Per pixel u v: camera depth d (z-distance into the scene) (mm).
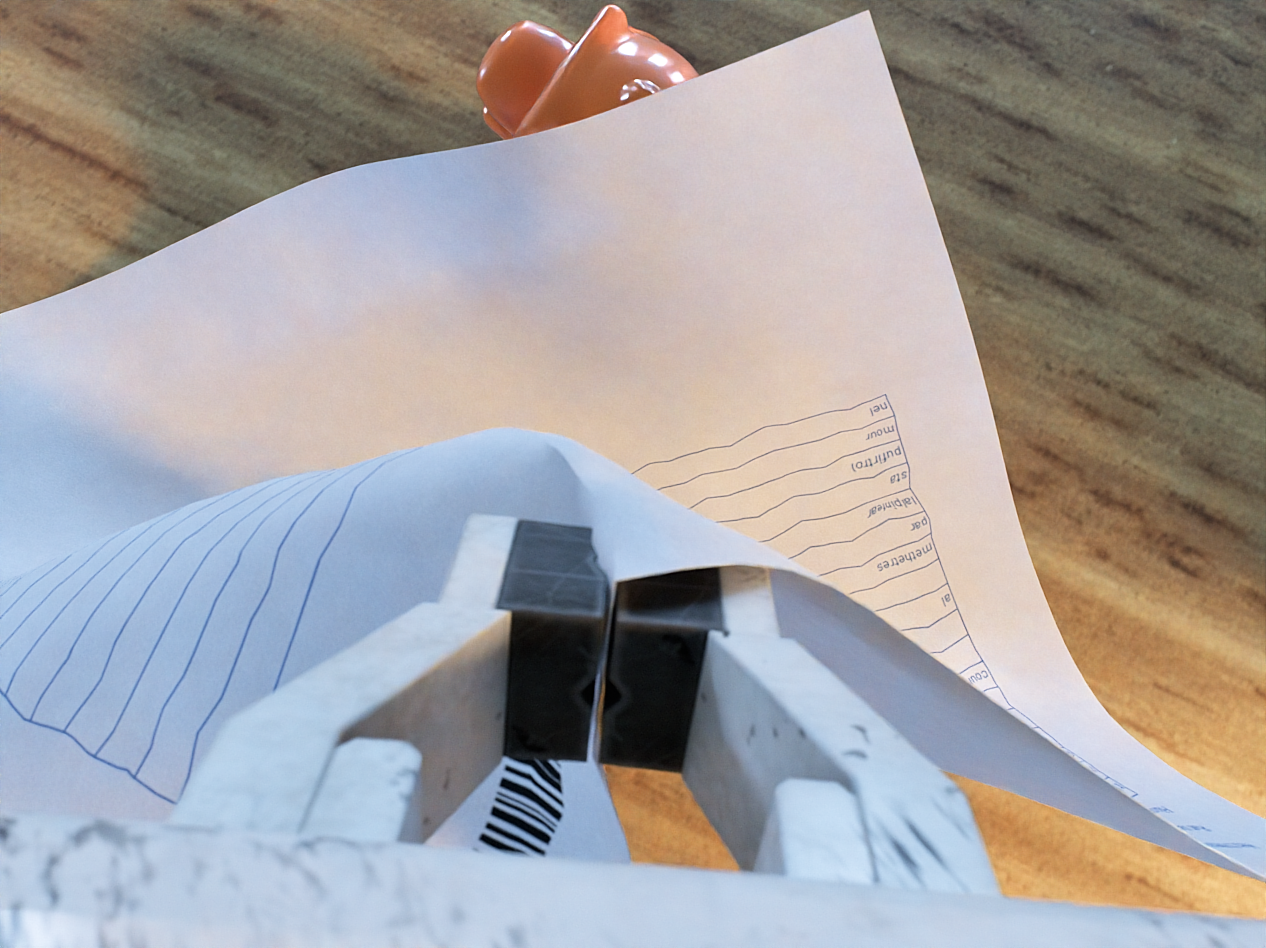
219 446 267
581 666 82
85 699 138
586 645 80
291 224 253
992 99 301
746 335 234
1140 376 282
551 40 211
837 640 126
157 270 269
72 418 263
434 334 260
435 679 71
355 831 56
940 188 293
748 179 193
